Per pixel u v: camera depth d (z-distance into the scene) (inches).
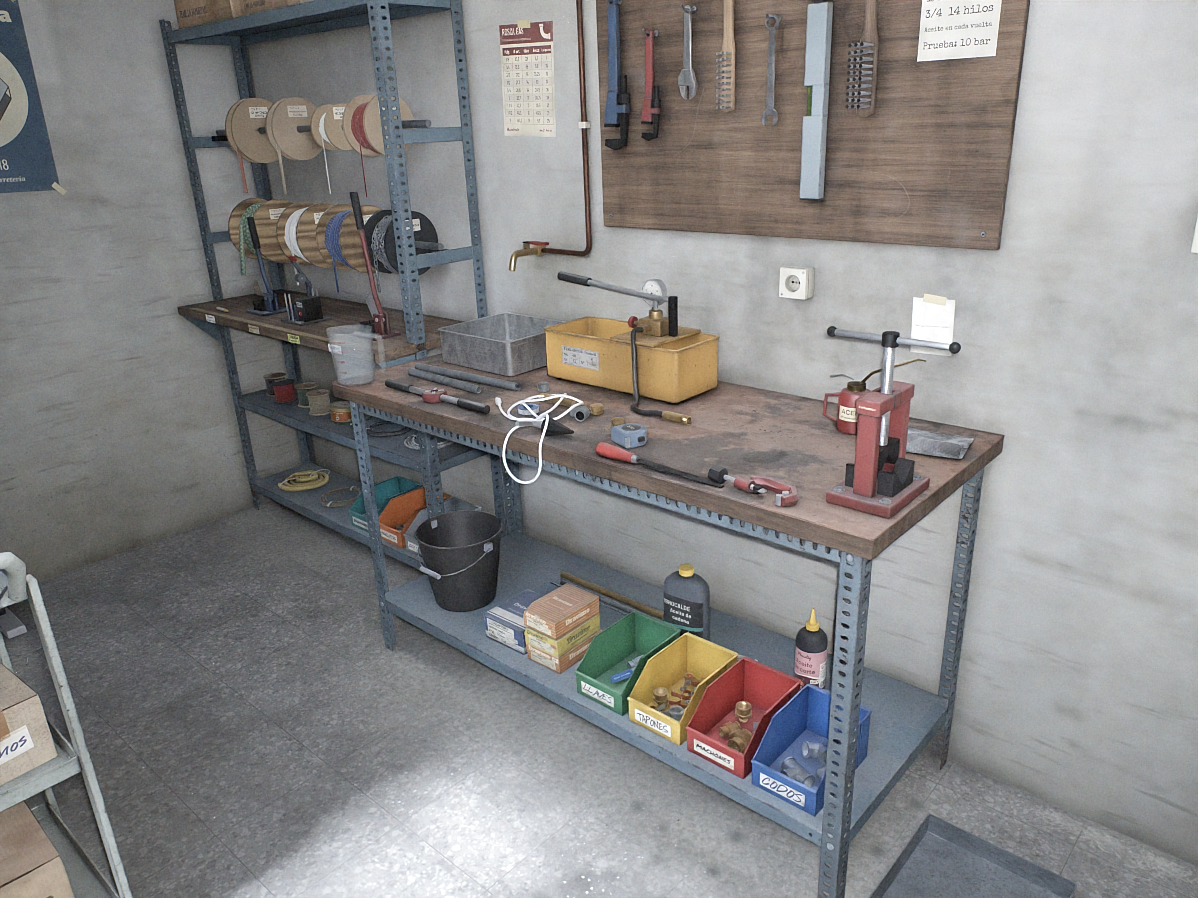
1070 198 64.37
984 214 67.98
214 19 114.56
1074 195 64.14
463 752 88.90
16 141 113.36
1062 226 65.23
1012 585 75.92
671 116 84.29
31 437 121.90
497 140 101.79
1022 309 68.80
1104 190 62.79
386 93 94.40
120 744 92.07
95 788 59.63
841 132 73.64
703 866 74.25
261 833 79.62
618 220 92.36
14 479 121.42
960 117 67.10
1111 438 67.22
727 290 86.62
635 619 90.58
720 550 97.23
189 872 75.71
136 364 130.29
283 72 126.56
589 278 89.97
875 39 68.44
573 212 97.16
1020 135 65.35
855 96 71.98
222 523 143.57
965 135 67.24
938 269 72.25
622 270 94.88
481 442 82.52
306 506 137.00
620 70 86.67
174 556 132.91
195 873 75.58
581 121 91.69
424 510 122.24
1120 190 62.13
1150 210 61.29
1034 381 69.77
